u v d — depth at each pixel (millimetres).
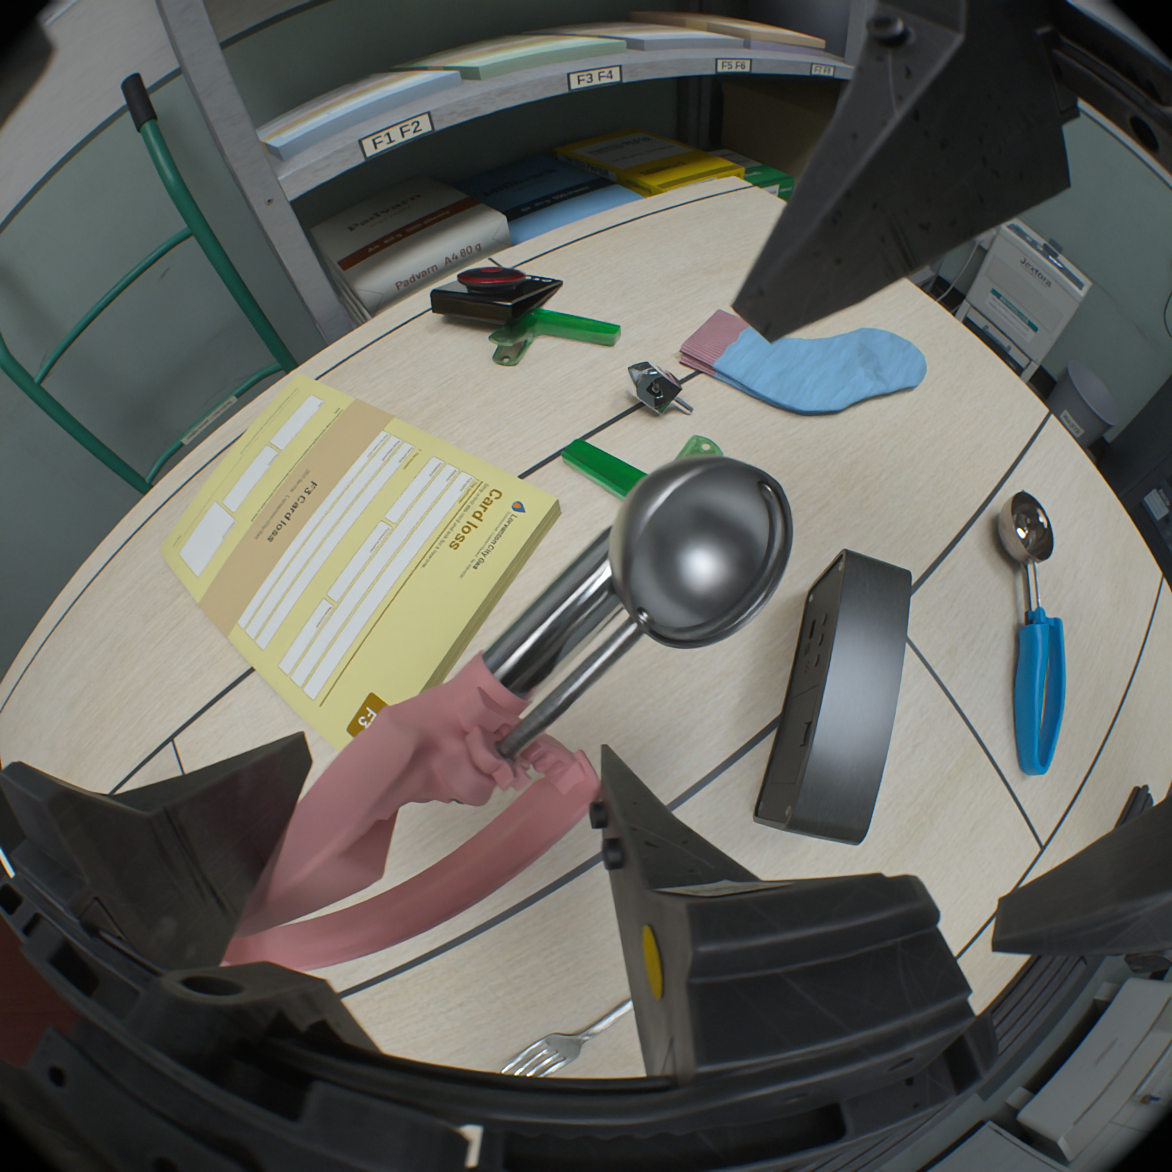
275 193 301
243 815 91
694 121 849
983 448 346
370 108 322
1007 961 198
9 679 344
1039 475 333
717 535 114
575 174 677
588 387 388
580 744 294
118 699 324
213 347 724
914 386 359
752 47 421
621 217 486
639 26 451
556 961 246
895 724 279
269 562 332
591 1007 233
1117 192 447
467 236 542
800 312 59
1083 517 314
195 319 652
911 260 52
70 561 746
